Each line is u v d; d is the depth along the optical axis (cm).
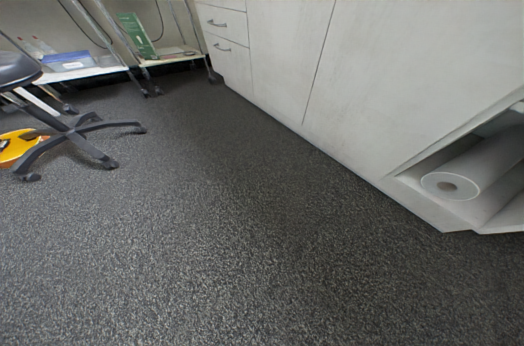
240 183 77.0
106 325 46.2
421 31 33.1
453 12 28.9
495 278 52.2
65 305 49.1
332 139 70.5
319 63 54.9
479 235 60.8
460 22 28.9
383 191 72.7
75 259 57.0
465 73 31.7
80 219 66.4
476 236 60.5
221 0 75.9
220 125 106.7
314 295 50.0
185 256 57.3
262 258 56.6
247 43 78.8
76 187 76.5
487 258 55.9
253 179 78.4
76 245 60.0
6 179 80.0
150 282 52.5
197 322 46.4
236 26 78.1
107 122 88.8
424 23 32.2
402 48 36.7
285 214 66.9
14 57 56.9
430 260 55.7
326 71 54.6
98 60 116.0
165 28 136.6
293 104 77.7
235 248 58.8
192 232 62.6
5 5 96.9
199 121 109.9
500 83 29.2
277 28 60.2
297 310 47.8
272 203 70.1
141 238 61.4
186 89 140.8
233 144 94.7
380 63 41.5
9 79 54.0
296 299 49.4
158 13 128.0
